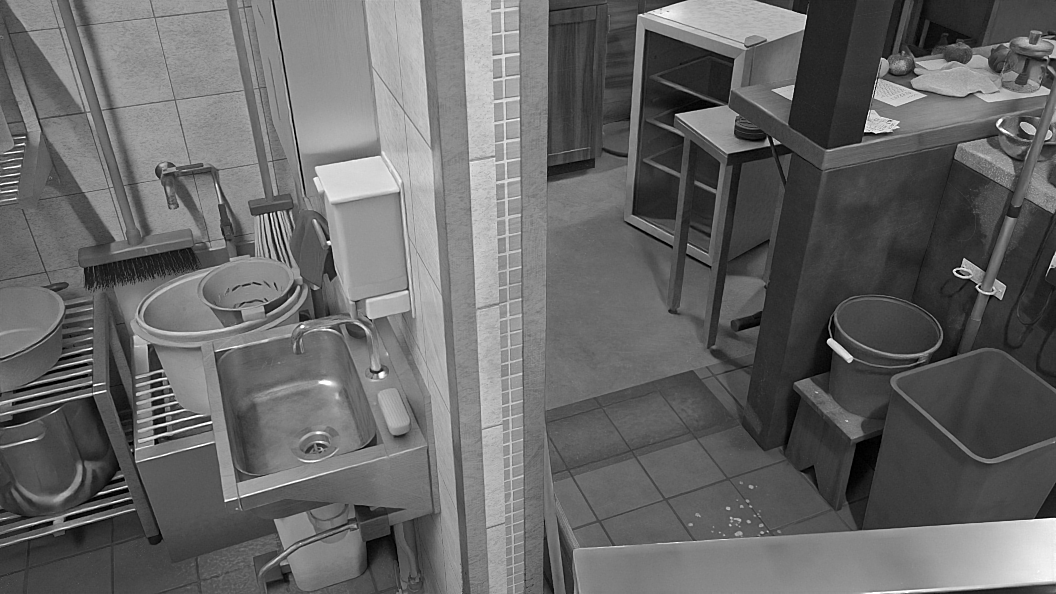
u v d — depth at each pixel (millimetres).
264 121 2243
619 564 1109
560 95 3703
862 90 1942
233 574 2198
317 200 2246
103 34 1998
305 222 1703
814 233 2130
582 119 3806
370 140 1257
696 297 3182
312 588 2147
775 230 3082
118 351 2377
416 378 1354
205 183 2272
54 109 2043
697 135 2602
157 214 2268
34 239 2184
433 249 1087
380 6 1071
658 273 3311
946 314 2304
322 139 1229
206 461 2096
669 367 2857
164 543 2278
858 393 2214
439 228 1023
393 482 1403
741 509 2367
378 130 1254
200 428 2256
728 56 2893
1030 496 1975
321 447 1585
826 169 2031
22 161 2077
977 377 2135
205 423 2113
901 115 2156
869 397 2203
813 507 2372
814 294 2252
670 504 2382
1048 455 1887
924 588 1079
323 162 1248
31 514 2163
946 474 1903
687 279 3278
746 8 3188
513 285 1077
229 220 2296
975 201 2137
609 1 4143
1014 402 2078
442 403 1251
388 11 1037
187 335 1966
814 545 1133
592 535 2296
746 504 2381
